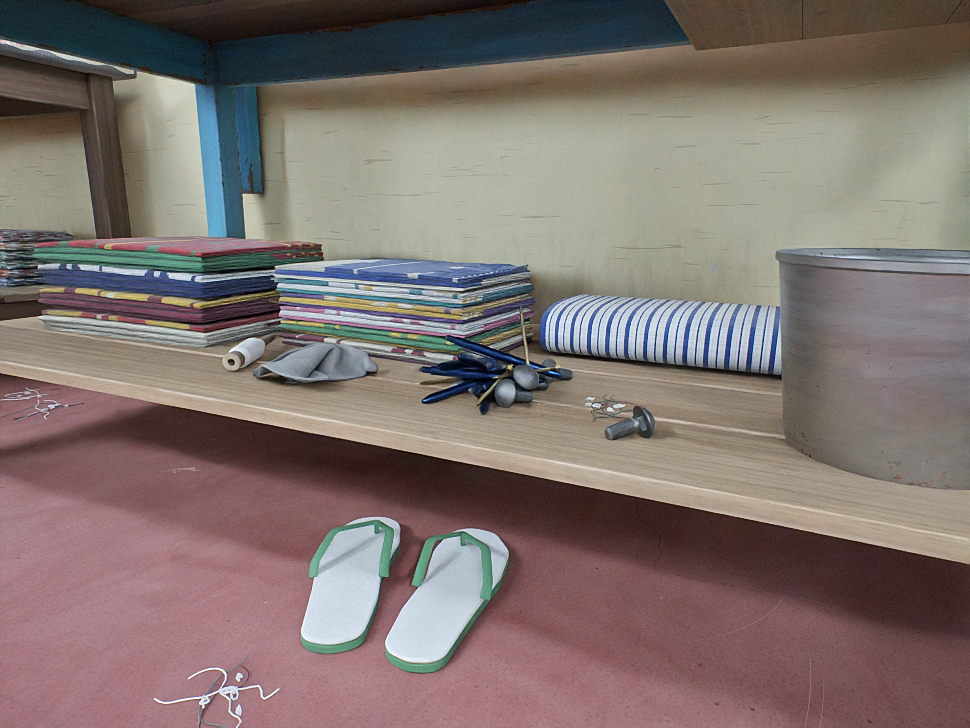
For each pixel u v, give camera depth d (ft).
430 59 4.013
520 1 3.698
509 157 4.361
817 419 1.761
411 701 1.831
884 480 1.670
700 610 2.270
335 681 1.906
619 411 2.221
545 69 4.139
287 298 3.193
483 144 4.423
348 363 2.648
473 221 4.572
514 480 3.343
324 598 2.224
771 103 3.636
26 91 4.937
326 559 2.471
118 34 4.123
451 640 2.016
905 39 3.331
